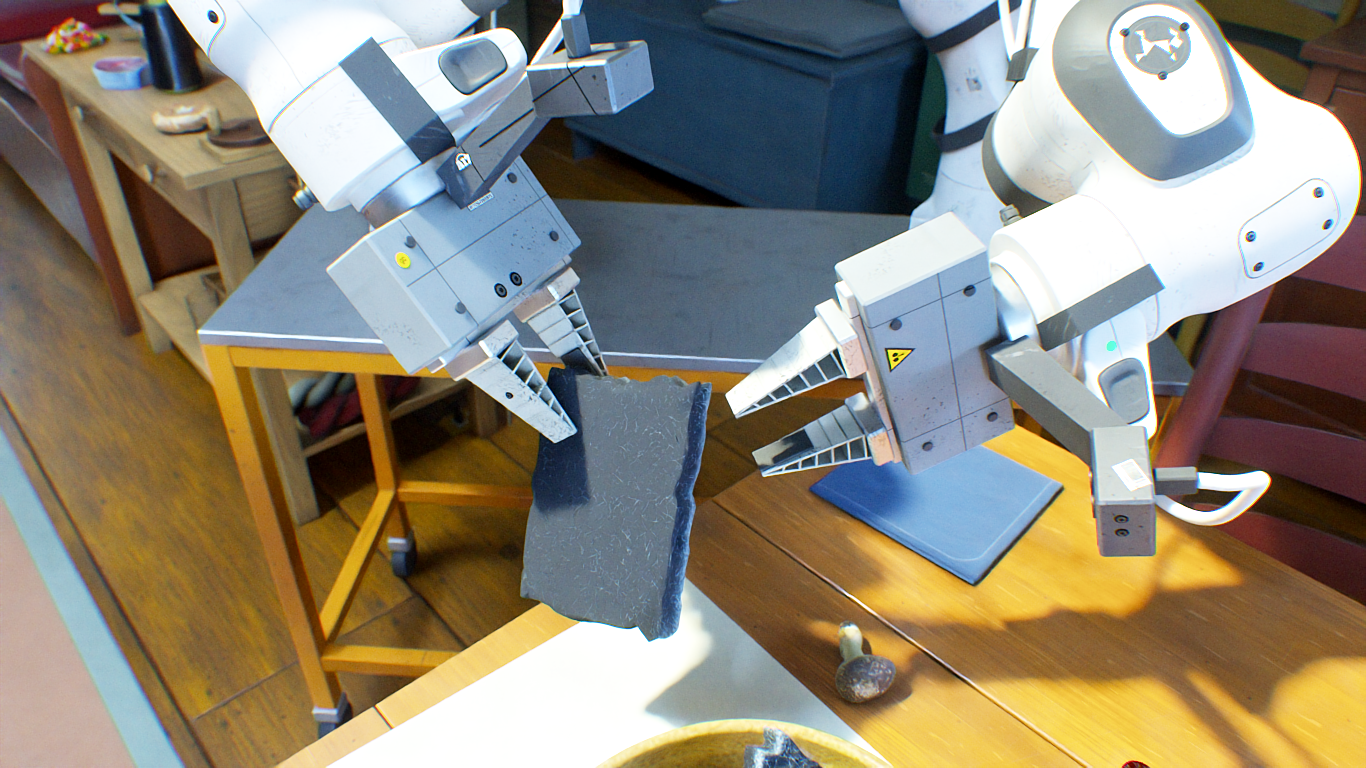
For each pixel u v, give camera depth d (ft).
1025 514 2.427
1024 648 2.083
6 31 8.826
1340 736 1.913
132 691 4.759
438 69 1.518
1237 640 2.119
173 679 4.860
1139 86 1.502
